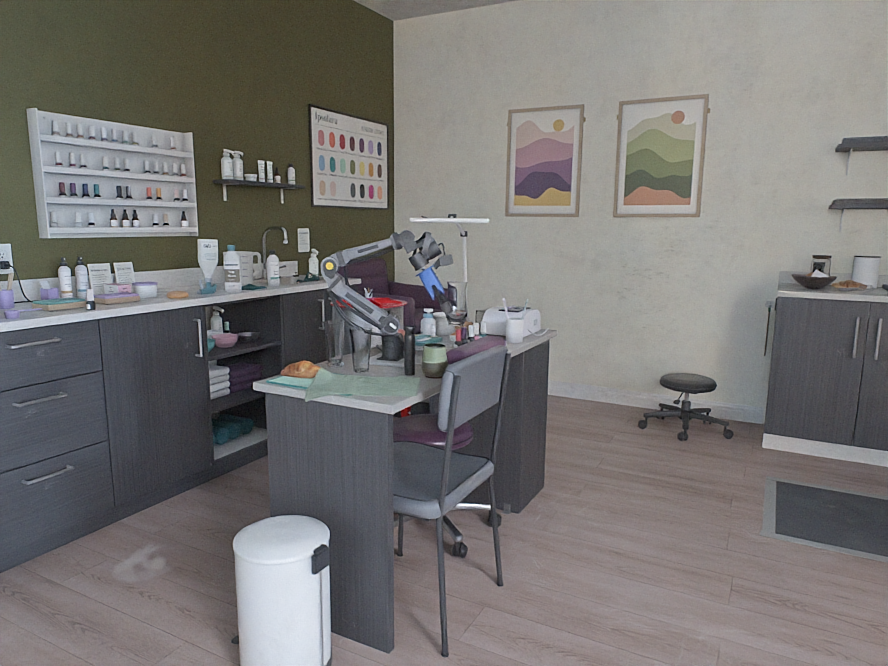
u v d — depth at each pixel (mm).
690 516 2726
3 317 2197
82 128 2741
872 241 3603
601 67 4152
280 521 1763
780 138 3739
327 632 1746
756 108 3773
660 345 4242
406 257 5070
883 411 3224
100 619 1985
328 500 1857
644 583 2213
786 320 3368
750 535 2564
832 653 1859
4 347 2117
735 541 2514
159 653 1832
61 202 2665
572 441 3654
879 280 3601
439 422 1727
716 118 3881
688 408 3832
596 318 4419
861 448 3354
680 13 3887
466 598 2115
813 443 3457
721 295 4019
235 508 2762
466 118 4650
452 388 1705
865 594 2159
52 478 2301
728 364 4061
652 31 3976
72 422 2348
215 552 2393
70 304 2407
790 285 3662
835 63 3560
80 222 2806
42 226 2640
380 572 1805
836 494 2960
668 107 3990
